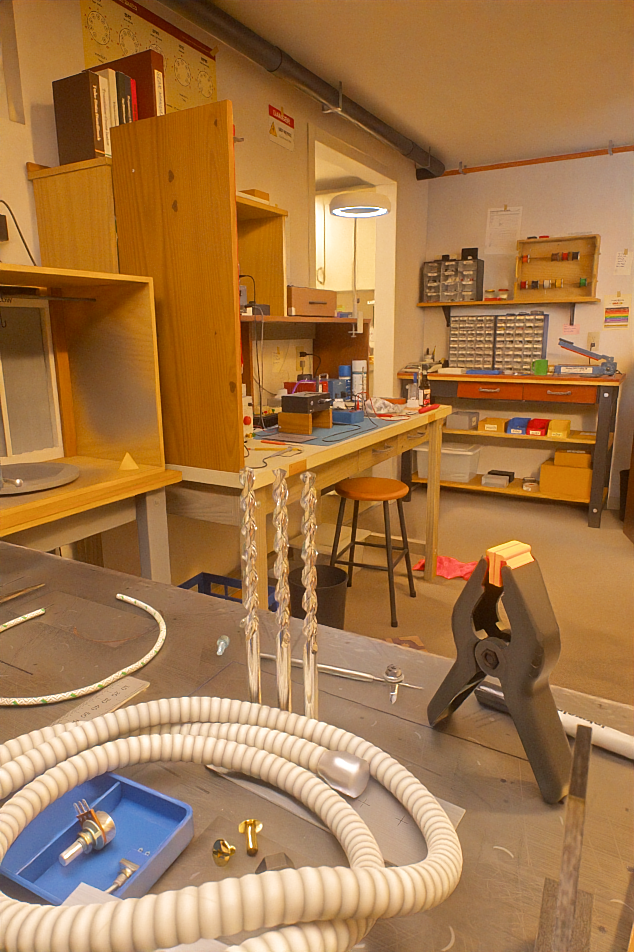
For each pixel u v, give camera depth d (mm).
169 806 337
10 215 1587
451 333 4049
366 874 223
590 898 262
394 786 350
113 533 2003
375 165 3350
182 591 649
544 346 3807
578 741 169
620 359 3710
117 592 648
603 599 2601
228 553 2563
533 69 2463
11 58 1575
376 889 221
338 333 2873
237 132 2334
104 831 318
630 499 3337
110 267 1525
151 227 1431
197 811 351
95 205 1509
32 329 1497
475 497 4192
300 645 536
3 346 1431
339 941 215
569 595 2643
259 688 426
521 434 3715
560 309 3822
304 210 2796
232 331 1374
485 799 359
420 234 4043
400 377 3911
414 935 278
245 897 204
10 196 1582
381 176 3468
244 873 311
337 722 430
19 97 1588
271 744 383
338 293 4609
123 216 1467
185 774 381
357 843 293
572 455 3644
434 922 284
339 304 4677
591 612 2483
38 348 1510
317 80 2421
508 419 3966
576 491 3641
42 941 202
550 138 3359
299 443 1819
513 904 293
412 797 335
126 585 665
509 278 3935
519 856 320
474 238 3994
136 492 1358
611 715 435
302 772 357
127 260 1488
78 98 1500
